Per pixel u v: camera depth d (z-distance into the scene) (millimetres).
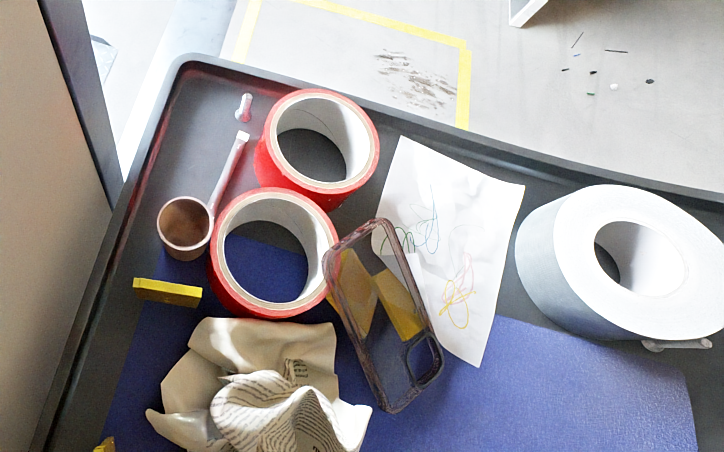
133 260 425
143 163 434
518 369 381
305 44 1554
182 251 371
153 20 1599
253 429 299
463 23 1585
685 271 362
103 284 411
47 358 512
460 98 1474
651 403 370
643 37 1546
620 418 366
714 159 1379
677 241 370
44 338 480
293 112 431
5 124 271
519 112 1454
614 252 411
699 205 420
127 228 434
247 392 328
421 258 418
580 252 368
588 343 387
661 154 1390
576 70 1507
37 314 435
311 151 458
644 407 369
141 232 434
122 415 378
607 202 383
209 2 1616
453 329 393
